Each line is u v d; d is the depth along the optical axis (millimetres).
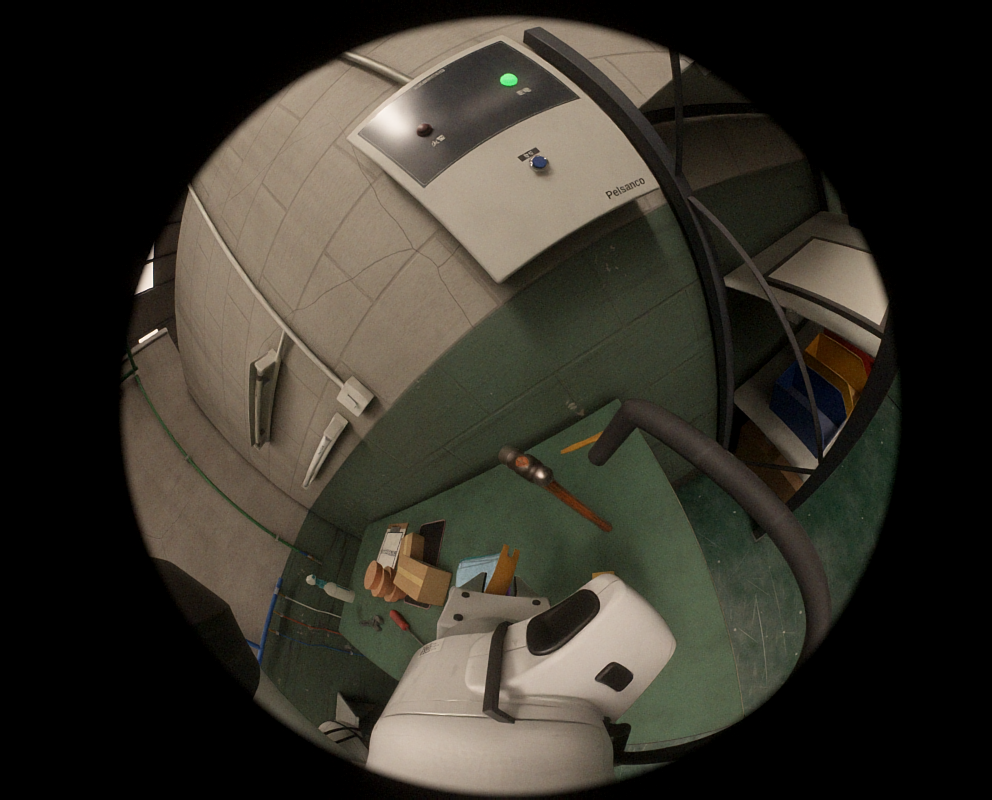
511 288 392
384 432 612
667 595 187
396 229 302
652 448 685
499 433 617
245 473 767
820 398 206
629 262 349
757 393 437
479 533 516
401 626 371
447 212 228
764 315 360
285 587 611
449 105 105
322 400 534
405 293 385
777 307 172
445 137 147
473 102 106
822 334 191
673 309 400
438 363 485
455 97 95
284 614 470
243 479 734
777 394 325
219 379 431
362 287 364
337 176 194
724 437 601
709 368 490
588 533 349
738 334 414
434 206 220
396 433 615
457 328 438
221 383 445
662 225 288
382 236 306
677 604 167
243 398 508
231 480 639
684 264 332
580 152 166
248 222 162
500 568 183
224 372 418
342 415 571
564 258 355
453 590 122
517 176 198
